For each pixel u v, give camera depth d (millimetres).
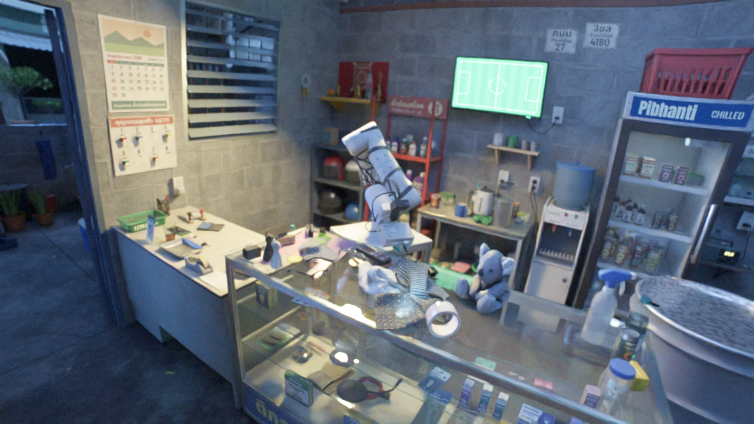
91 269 2904
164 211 2251
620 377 762
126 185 2092
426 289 1247
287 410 1445
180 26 2131
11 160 3772
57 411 1601
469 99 2806
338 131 3555
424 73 3063
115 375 1843
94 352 1988
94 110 1840
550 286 2498
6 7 9339
